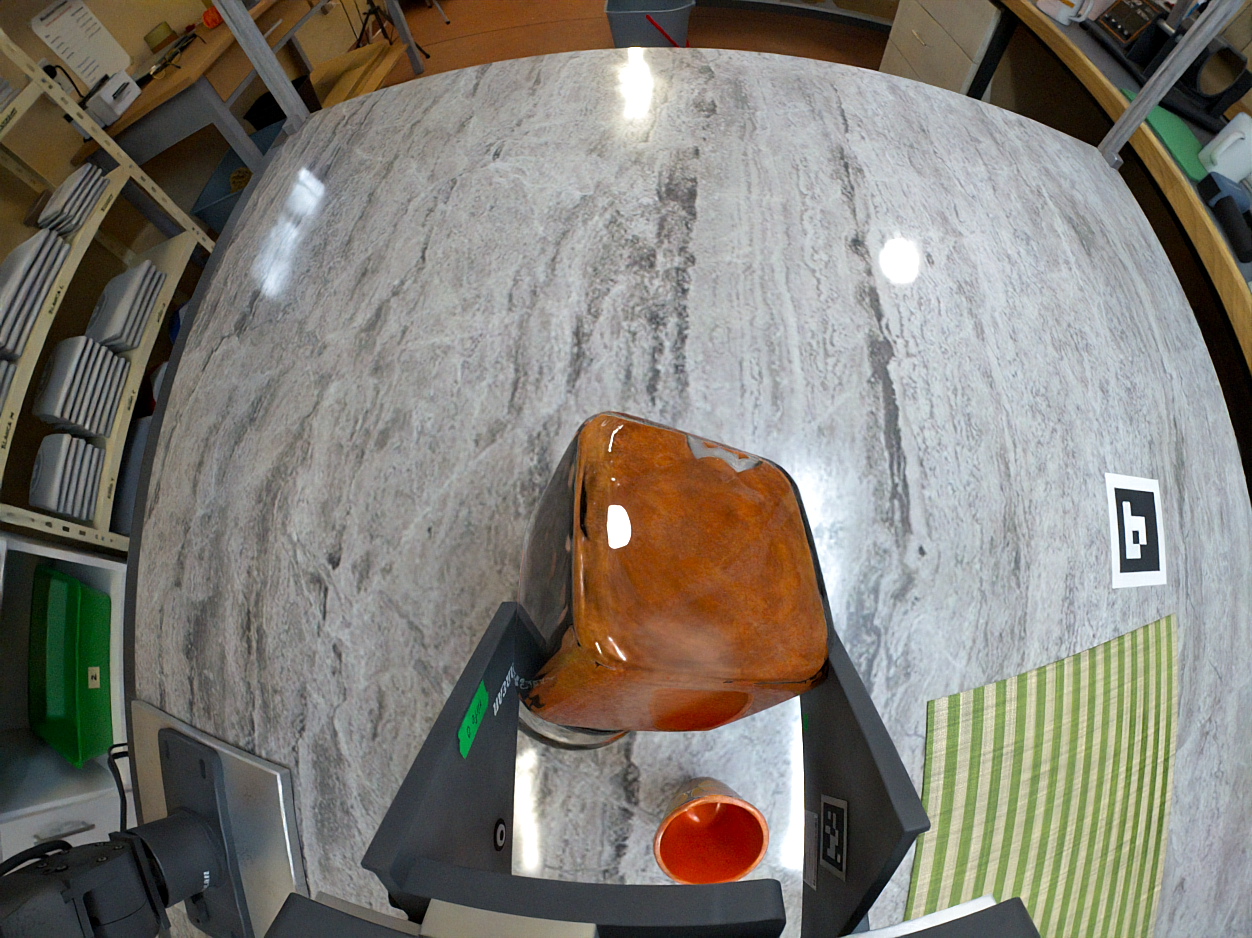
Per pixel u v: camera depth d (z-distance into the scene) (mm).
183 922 196
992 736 219
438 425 298
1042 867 181
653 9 1507
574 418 293
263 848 213
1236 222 248
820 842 79
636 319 307
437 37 1847
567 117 372
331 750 247
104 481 742
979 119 363
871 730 70
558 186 345
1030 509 256
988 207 324
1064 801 194
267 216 380
